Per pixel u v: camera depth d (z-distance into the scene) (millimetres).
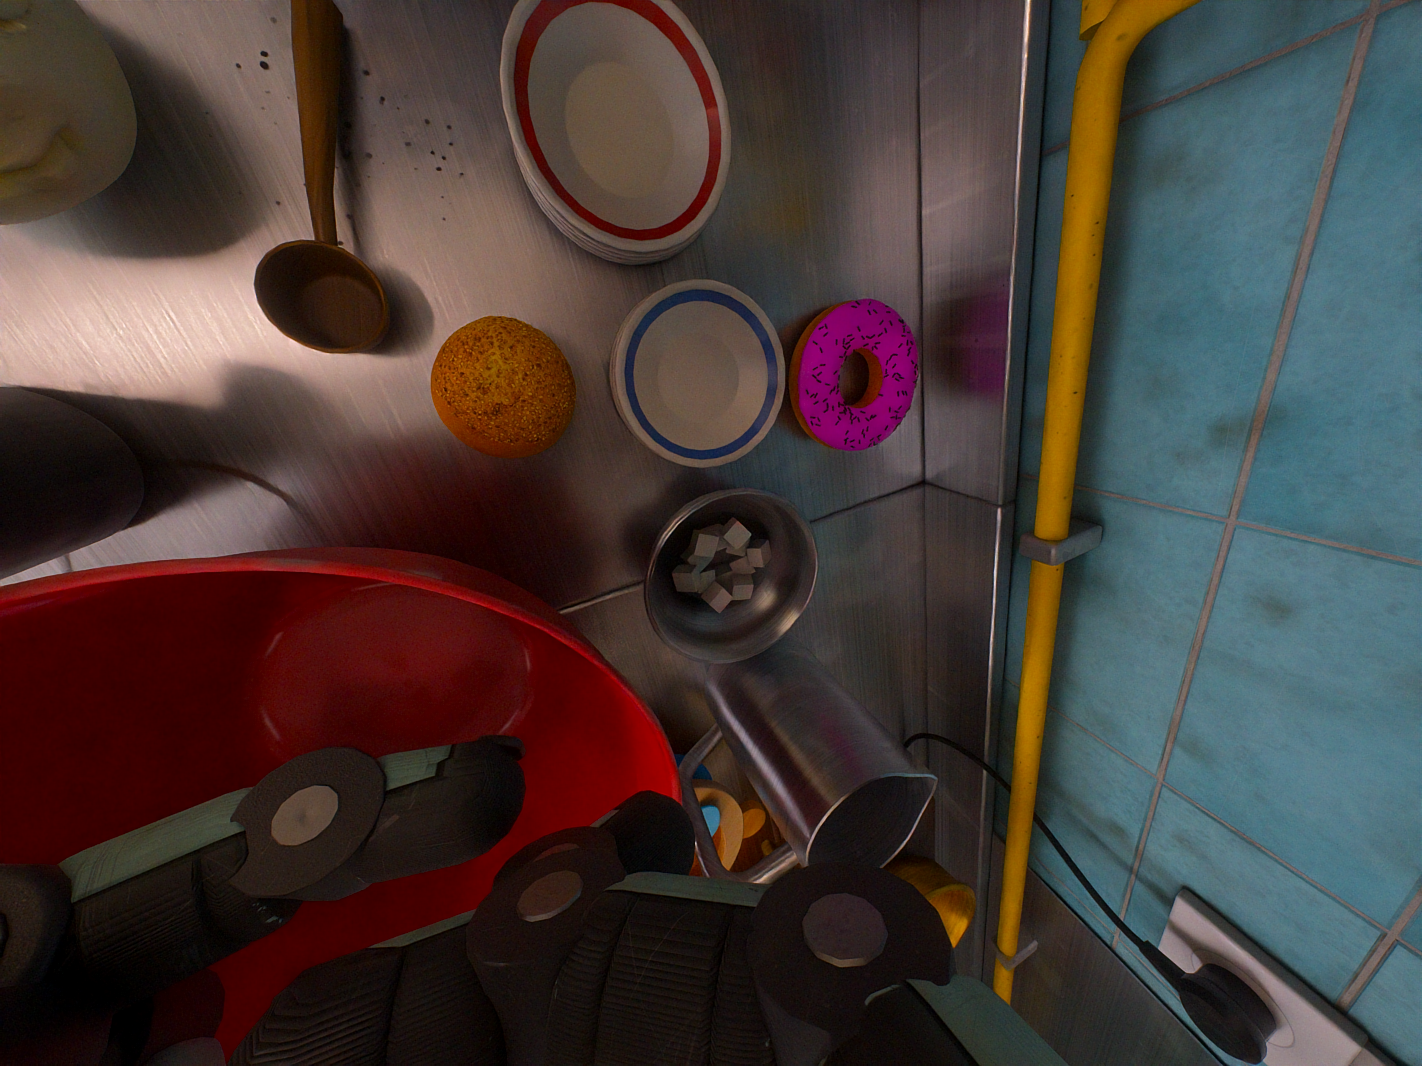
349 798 88
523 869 71
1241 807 277
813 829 251
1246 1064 325
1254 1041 276
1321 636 222
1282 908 273
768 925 54
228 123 198
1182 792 307
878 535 416
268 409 231
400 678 290
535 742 322
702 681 390
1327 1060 266
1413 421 180
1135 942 334
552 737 317
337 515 256
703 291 259
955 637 441
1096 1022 447
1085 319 240
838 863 63
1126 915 380
